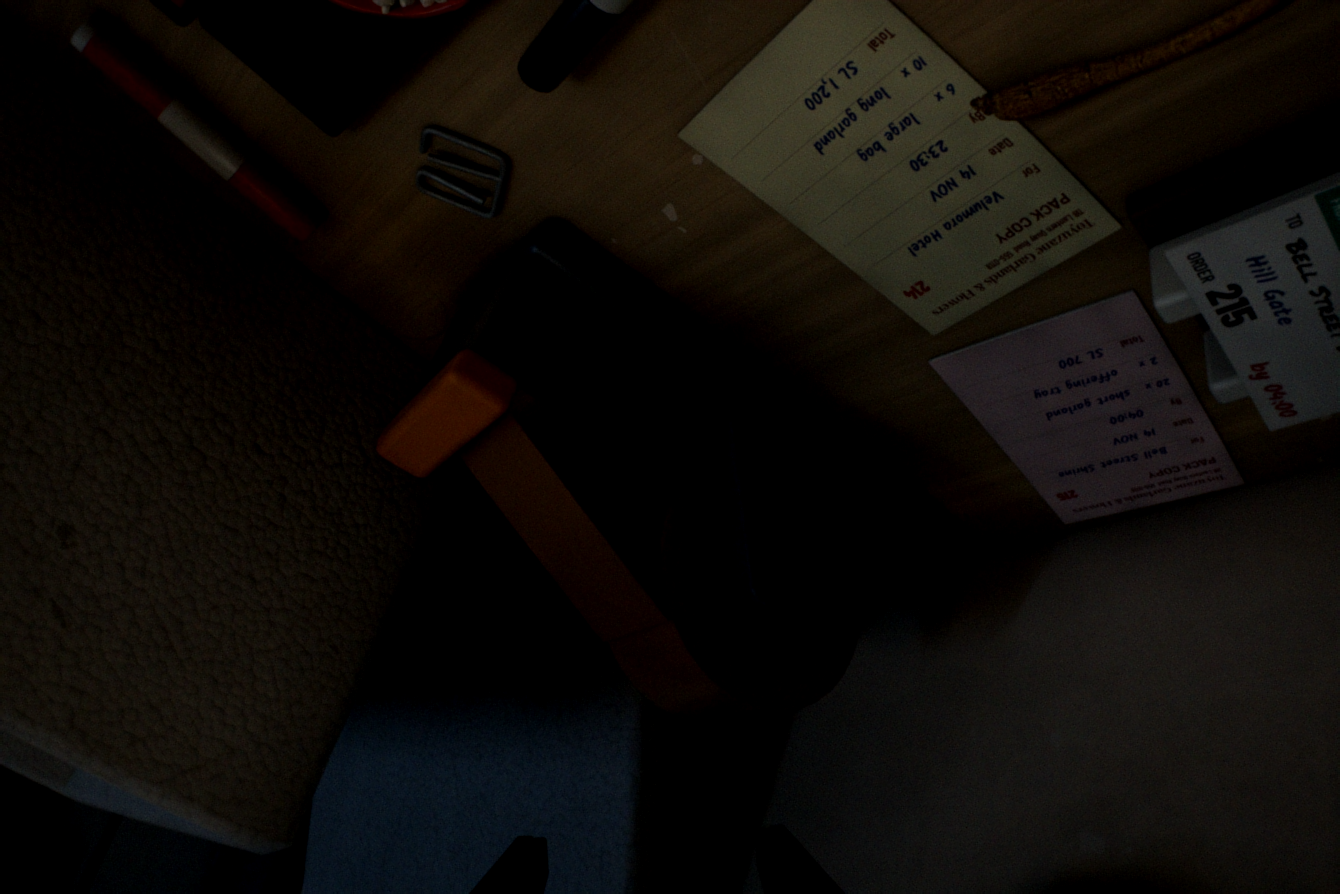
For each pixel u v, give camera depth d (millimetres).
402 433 366
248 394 408
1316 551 359
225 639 375
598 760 506
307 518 416
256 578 392
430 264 421
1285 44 239
